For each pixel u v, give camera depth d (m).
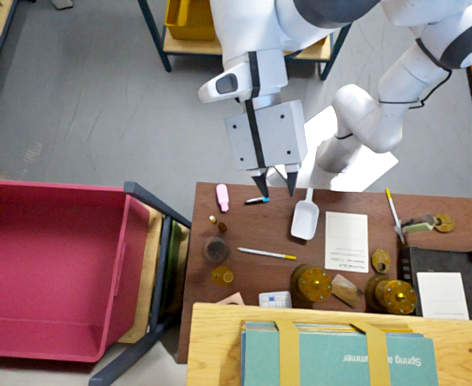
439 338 0.451
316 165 1.172
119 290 0.724
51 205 1.004
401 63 0.685
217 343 0.449
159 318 1.378
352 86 0.837
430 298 0.854
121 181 1.740
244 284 0.870
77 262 0.952
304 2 0.309
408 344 0.391
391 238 0.908
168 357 0.865
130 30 2.046
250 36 0.348
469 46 0.505
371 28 2.050
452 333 0.453
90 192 0.813
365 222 0.920
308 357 0.387
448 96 1.899
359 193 0.948
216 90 0.352
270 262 0.888
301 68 1.959
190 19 1.795
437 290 0.860
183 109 1.873
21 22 2.065
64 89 1.914
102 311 0.911
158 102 1.888
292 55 0.434
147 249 0.971
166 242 1.003
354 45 2.010
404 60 0.677
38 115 1.862
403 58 0.682
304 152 0.402
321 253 0.895
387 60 1.976
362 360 0.386
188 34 1.711
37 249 0.963
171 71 1.952
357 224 0.918
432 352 0.388
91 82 1.929
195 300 0.858
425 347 0.390
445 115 1.861
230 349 0.447
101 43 2.015
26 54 1.990
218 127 1.838
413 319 0.459
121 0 2.119
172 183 1.737
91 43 2.015
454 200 0.941
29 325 0.866
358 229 0.914
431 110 1.871
